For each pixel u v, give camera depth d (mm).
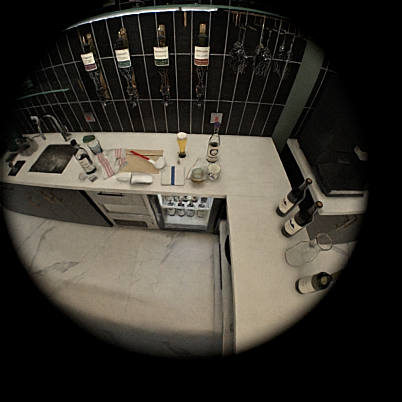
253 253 779
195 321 1244
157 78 1056
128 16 779
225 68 977
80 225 1805
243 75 998
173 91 1119
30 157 1257
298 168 1189
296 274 701
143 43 894
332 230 1184
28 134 1485
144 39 877
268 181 1058
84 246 1652
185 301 1347
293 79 973
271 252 776
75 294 1348
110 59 968
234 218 901
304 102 1087
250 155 1215
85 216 1525
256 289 676
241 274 720
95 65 913
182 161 1186
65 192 1190
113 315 1261
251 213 917
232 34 827
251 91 1073
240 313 619
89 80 1076
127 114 1283
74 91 1141
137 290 1403
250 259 761
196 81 1055
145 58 961
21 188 1227
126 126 1374
